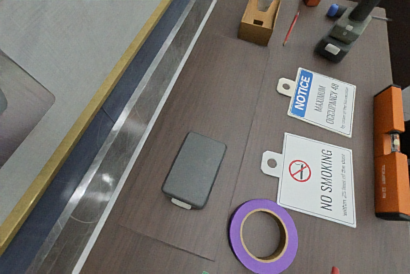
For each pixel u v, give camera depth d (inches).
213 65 18.65
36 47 6.73
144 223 12.75
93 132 10.43
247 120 16.29
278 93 18.52
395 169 13.94
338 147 16.24
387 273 12.79
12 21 5.87
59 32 7.34
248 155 15.80
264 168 15.24
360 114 17.94
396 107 16.12
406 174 13.71
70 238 10.55
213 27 22.02
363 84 19.47
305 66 20.14
